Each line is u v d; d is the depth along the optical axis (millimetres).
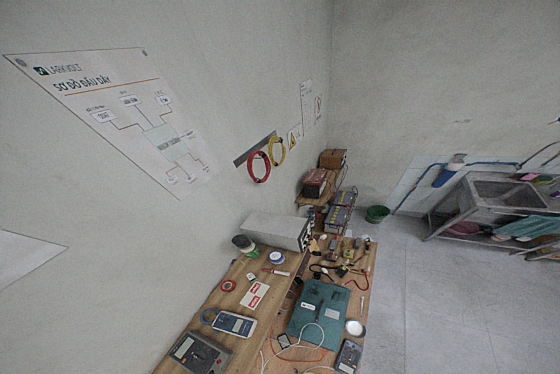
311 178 1133
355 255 1114
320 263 1106
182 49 339
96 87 252
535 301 1410
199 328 545
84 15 227
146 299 428
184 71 354
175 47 328
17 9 187
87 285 314
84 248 295
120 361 414
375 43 982
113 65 261
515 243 1597
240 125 545
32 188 230
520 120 1096
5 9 182
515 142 1207
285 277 632
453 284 1582
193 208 475
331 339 805
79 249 290
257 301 581
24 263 240
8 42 188
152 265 416
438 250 1842
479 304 1445
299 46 720
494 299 1456
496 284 1536
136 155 320
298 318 886
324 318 806
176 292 509
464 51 916
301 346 804
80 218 280
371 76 1115
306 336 765
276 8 537
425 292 1564
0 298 233
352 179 1955
